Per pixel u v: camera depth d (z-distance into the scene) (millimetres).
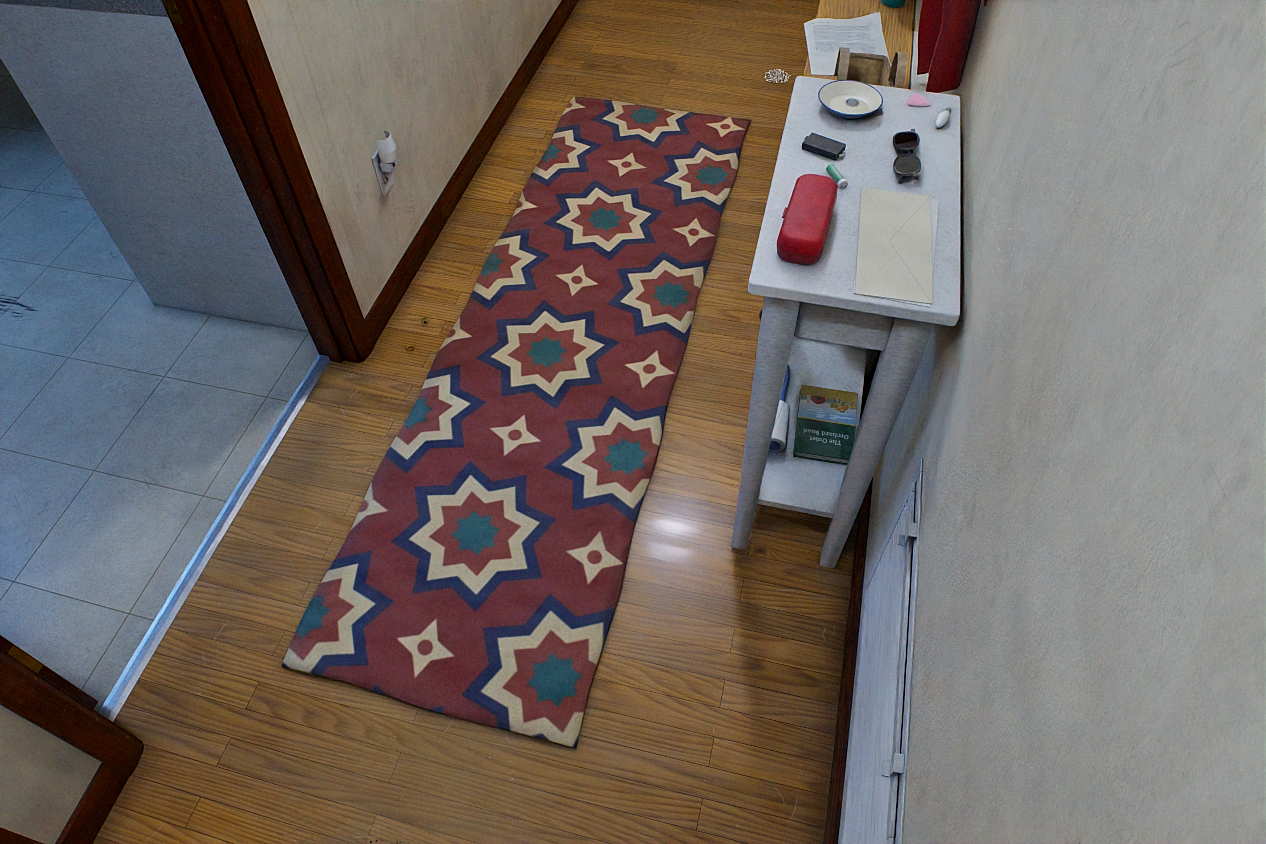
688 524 1860
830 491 1669
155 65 1654
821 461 1714
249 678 1662
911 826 938
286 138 1672
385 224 2171
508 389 2096
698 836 1471
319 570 1807
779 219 1256
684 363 2149
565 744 1565
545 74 3009
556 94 2926
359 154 1981
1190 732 421
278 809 1509
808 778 1527
